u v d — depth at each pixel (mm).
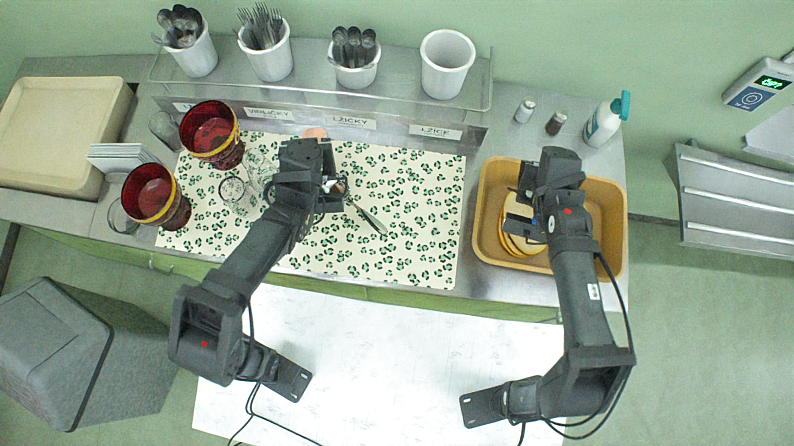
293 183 718
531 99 1005
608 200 985
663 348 1725
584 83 1060
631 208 1792
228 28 1030
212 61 986
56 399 927
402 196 1018
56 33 1038
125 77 1117
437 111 981
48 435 1543
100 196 1009
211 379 525
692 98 998
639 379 1686
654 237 1879
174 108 1046
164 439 1578
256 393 803
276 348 918
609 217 978
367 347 923
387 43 1041
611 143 1076
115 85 1062
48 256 1794
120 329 1186
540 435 868
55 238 1388
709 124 1085
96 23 999
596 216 1010
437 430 873
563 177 670
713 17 724
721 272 1831
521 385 728
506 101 1102
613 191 963
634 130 1217
